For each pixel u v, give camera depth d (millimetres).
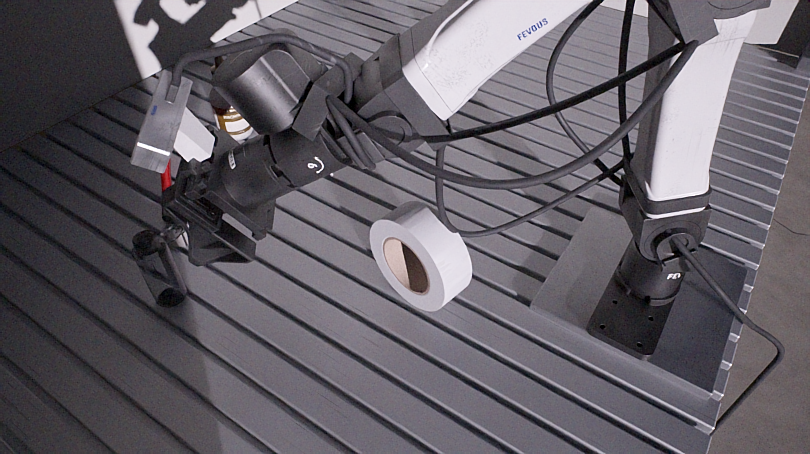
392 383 560
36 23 783
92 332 596
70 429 520
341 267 668
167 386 552
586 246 683
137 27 913
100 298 628
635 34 1115
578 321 603
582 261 665
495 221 727
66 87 855
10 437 525
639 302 611
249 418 530
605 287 638
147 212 728
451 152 830
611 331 583
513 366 585
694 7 350
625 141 534
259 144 462
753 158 832
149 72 966
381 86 405
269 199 487
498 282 654
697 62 406
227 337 594
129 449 507
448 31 384
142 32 924
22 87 801
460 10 384
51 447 507
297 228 712
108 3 857
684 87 423
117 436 516
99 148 822
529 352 587
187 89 457
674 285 595
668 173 484
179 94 449
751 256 690
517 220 588
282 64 399
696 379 556
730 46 396
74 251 677
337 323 609
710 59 405
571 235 712
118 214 724
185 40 1001
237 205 480
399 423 529
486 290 645
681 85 422
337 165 456
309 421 539
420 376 565
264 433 520
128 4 885
